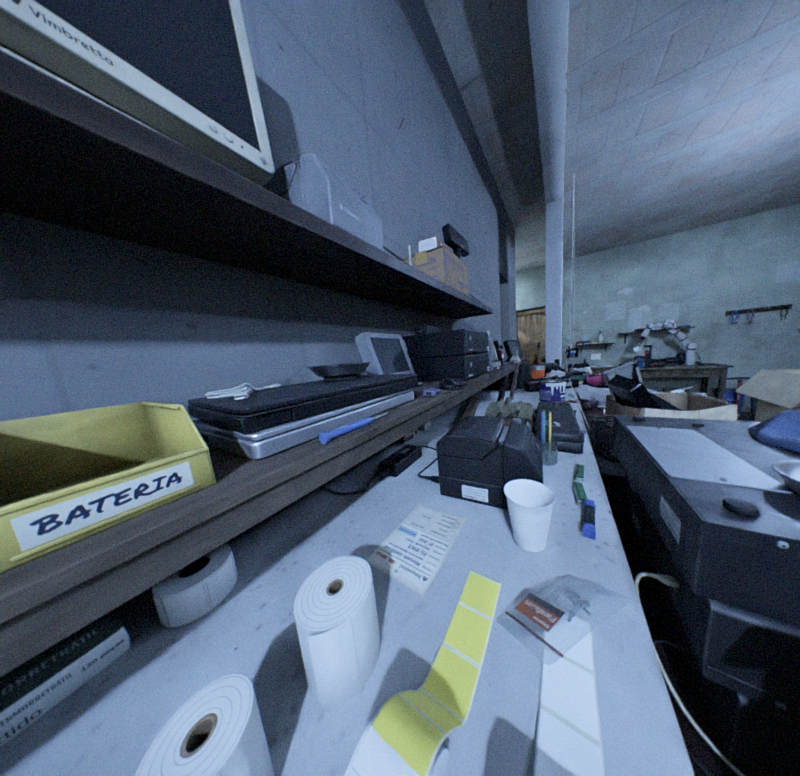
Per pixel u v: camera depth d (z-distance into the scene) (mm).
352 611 201
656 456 362
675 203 2806
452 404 620
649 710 184
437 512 431
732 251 3385
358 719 191
